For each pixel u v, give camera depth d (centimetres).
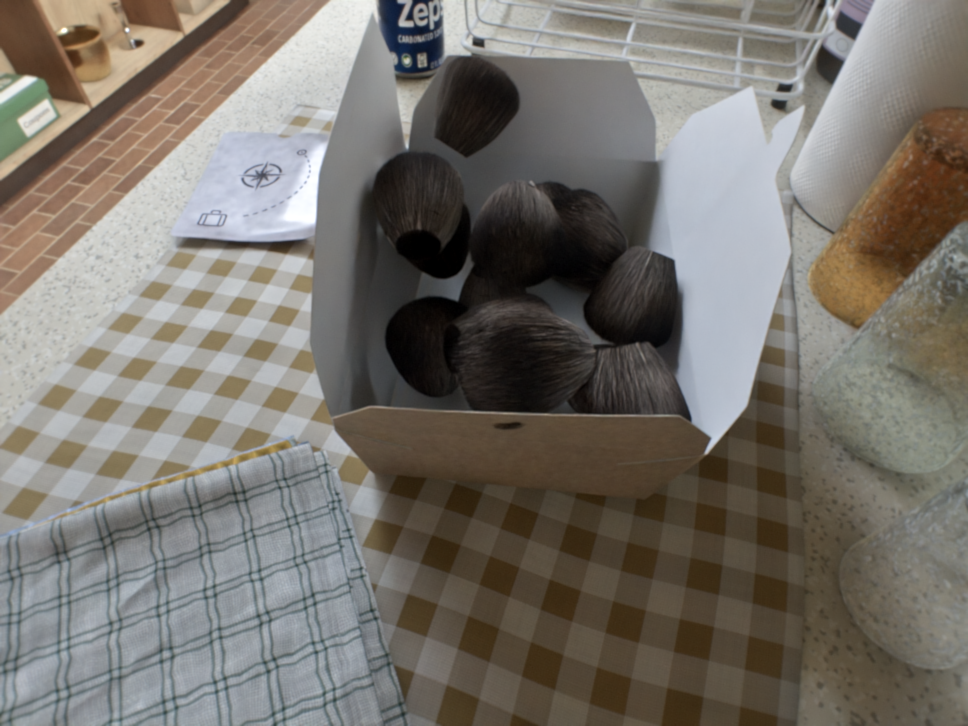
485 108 34.7
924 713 26.4
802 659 27.7
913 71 36.6
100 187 196.1
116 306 40.2
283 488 30.2
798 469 33.4
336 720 24.4
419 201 29.7
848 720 26.2
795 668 27.3
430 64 57.7
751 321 25.0
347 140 26.8
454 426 24.7
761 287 24.9
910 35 36.0
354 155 28.5
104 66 211.5
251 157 49.6
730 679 27.0
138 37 233.1
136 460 33.4
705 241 31.1
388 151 35.9
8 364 37.4
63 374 36.8
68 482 32.5
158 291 41.1
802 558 30.4
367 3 68.7
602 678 27.0
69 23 216.2
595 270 32.8
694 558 30.3
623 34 64.7
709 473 33.2
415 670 27.2
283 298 40.9
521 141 39.8
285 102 55.9
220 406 35.6
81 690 25.0
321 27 65.0
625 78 37.3
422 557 30.3
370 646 26.5
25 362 37.5
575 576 29.8
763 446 34.2
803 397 36.5
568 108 38.4
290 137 51.2
